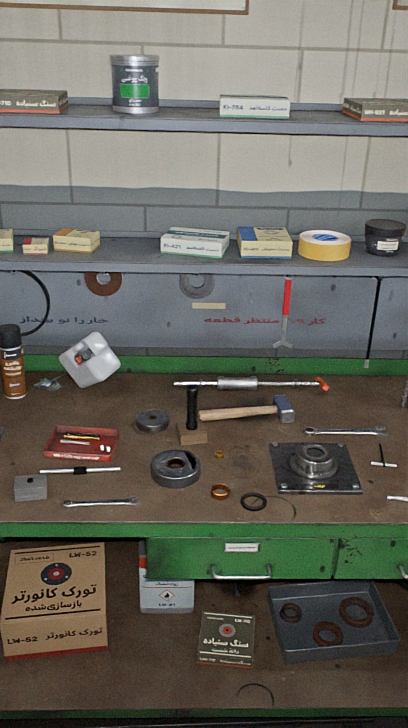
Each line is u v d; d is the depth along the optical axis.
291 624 2.014
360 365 2.051
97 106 1.630
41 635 1.850
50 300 1.904
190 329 1.958
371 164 1.778
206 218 1.835
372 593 2.103
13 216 1.818
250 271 1.653
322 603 2.090
